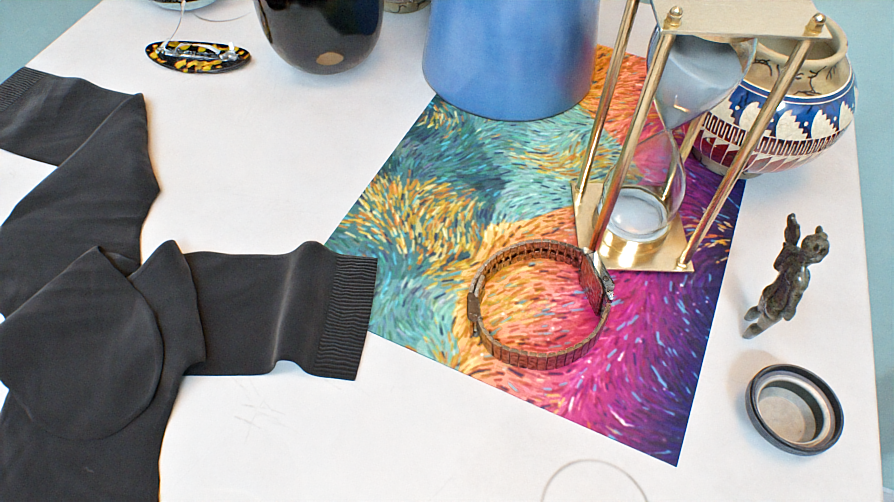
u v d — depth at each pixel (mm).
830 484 309
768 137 365
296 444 317
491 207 412
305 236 397
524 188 423
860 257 396
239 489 303
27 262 377
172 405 324
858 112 582
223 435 319
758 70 360
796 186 432
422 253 388
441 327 357
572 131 457
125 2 550
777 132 362
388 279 376
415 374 342
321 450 315
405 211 408
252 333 352
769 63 356
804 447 299
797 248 313
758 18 249
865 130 594
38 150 435
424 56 485
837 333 362
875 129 589
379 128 458
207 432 319
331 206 412
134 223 396
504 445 319
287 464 311
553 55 427
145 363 329
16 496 295
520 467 312
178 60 495
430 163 435
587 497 304
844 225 412
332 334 352
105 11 542
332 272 373
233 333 351
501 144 448
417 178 426
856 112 583
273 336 348
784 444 301
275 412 327
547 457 316
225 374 338
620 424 325
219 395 332
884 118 578
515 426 325
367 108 471
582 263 359
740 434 325
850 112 369
